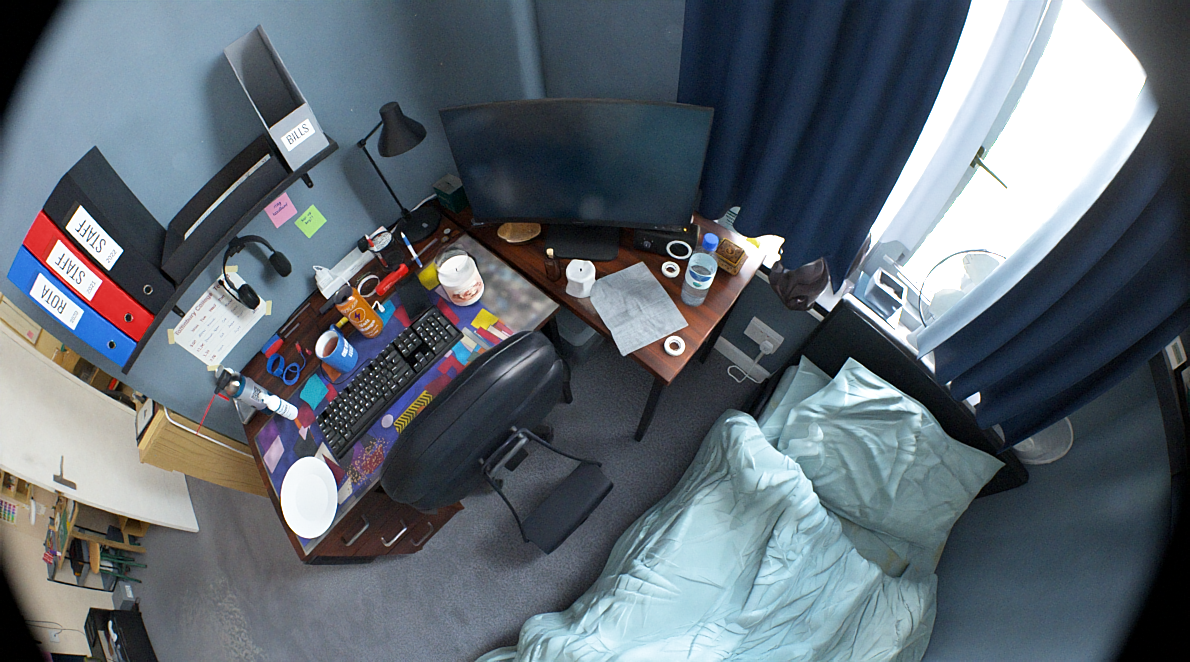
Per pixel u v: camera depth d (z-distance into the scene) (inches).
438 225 41.66
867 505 27.77
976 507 27.65
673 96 35.25
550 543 42.08
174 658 28.58
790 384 40.54
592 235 39.96
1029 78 9.19
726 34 24.14
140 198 14.87
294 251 33.76
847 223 29.33
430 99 35.81
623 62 35.72
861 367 31.50
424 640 42.84
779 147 26.17
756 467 32.38
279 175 20.65
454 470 27.80
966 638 15.67
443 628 44.05
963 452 24.81
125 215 12.14
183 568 42.27
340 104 27.86
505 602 46.42
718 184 33.98
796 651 23.65
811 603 26.68
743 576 29.96
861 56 17.23
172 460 28.16
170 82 11.91
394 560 49.23
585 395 61.86
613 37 33.56
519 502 53.96
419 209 42.72
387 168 37.71
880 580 25.89
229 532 48.72
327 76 24.64
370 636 42.35
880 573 24.99
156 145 13.98
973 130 16.58
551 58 41.94
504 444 29.76
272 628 40.18
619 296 36.53
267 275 32.17
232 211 18.75
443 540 51.11
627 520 51.94
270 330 36.00
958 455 24.49
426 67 32.38
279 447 29.31
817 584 27.33
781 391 41.42
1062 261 10.38
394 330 35.11
